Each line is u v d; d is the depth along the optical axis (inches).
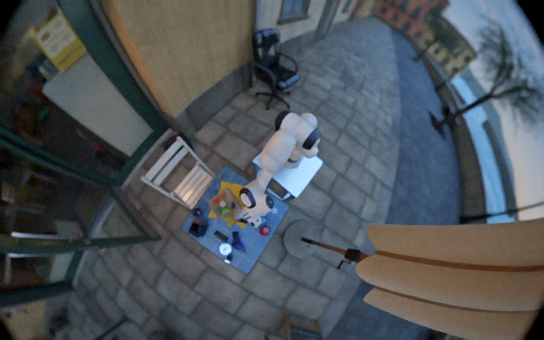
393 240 15.19
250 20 49.41
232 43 53.46
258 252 36.54
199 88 57.93
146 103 51.74
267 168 23.28
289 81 68.51
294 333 39.66
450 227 8.40
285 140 20.60
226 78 67.46
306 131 21.66
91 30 13.57
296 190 45.88
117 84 34.01
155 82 37.20
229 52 56.55
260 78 70.10
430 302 7.27
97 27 14.54
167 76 39.81
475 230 5.49
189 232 32.93
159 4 18.88
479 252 4.45
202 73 53.12
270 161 22.31
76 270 37.50
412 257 11.73
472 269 4.56
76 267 37.64
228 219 38.30
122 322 34.01
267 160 22.45
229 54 57.57
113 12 12.42
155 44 27.72
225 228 37.50
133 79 38.88
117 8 11.50
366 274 16.60
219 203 38.31
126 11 13.86
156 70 34.47
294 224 65.40
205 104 67.59
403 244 13.49
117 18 14.26
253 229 38.35
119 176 57.02
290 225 65.21
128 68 33.11
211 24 37.52
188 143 66.37
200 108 66.26
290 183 46.36
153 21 21.71
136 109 48.65
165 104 49.86
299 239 62.67
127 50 26.25
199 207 38.27
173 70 40.21
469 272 4.65
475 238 5.23
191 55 41.87
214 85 63.72
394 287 11.72
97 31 15.45
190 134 71.85
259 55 59.14
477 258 4.48
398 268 12.38
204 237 35.95
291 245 61.96
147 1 15.79
